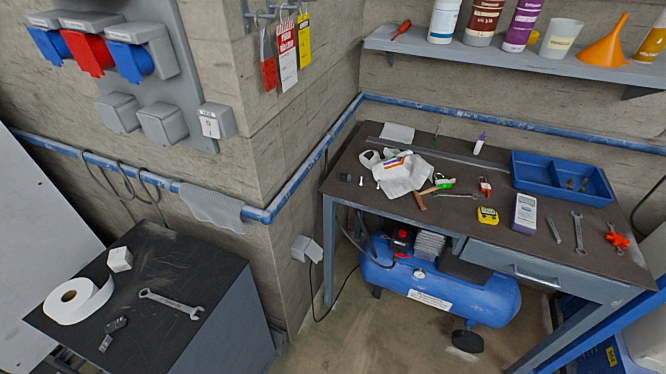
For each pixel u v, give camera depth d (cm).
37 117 103.3
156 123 65.2
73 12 60.5
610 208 103.6
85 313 75.6
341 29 103.3
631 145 109.2
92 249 134.7
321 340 153.9
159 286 83.2
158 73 57.3
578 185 112.0
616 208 103.6
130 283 83.7
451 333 157.7
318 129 108.0
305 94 90.4
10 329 113.3
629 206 127.8
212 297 81.0
